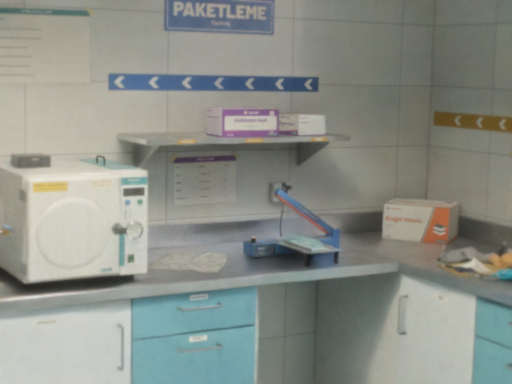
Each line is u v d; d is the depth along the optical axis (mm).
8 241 3455
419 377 3882
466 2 4482
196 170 4174
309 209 4480
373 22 4519
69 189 3291
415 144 4728
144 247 3503
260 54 4254
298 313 4525
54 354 3295
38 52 3779
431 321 3801
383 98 4601
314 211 4495
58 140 3865
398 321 3921
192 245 4194
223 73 4179
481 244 4370
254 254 3925
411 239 4413
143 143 3745
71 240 3309
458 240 4461
